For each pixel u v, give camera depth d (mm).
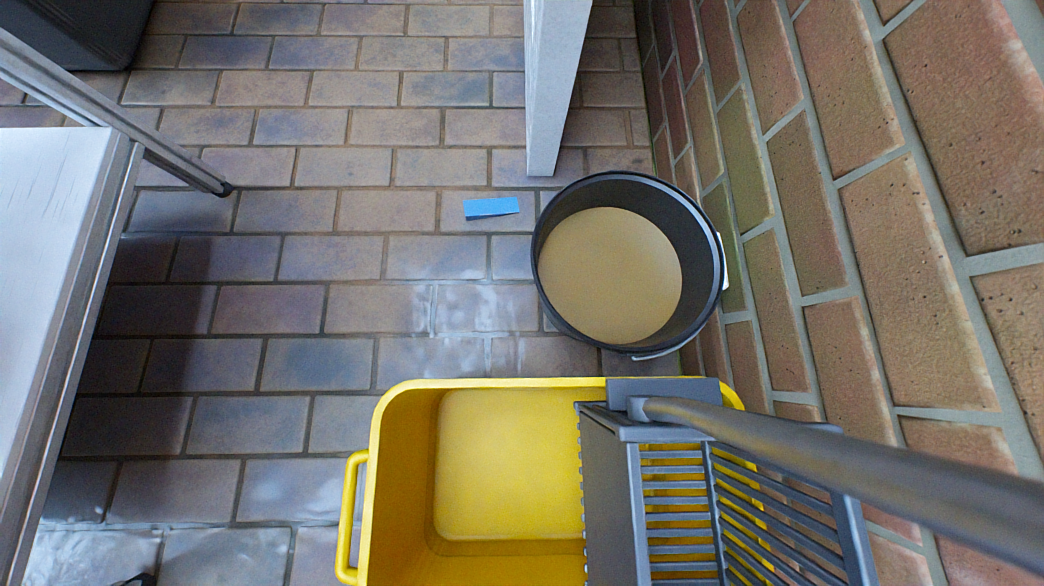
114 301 690
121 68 829
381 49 864
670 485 414
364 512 341
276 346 673
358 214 748
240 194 760
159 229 731
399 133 802
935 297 269
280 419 640
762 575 326
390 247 729
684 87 653
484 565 474
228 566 579
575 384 375
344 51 861
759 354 464
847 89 339
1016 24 228
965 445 252
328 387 654
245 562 581
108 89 821
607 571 305
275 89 829
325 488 611
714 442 401
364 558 331
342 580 342
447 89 836
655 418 253
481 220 749
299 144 793
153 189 759
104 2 756
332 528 596
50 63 458
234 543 588
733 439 150
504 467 565
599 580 333
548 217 506
